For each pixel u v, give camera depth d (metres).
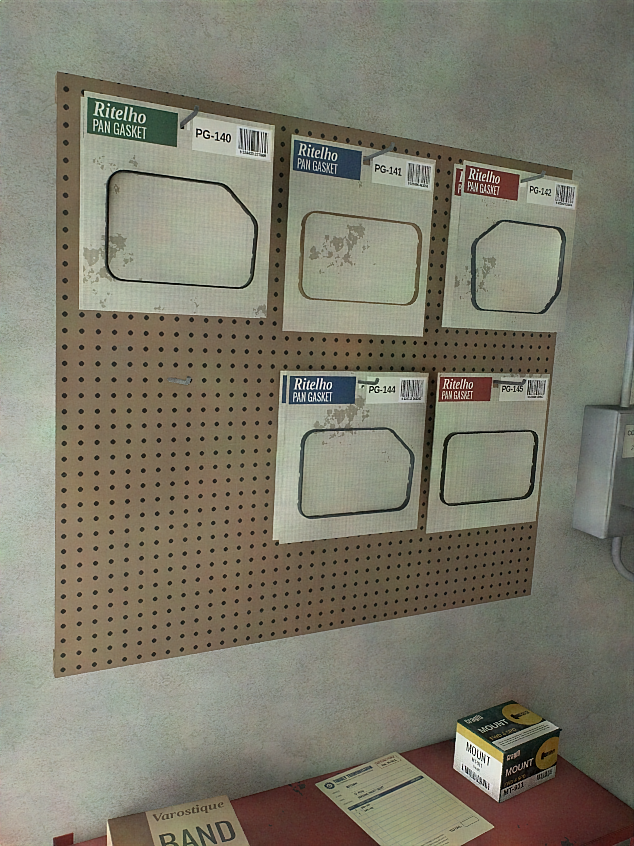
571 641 1.836
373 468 1.390
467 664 1.682
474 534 1.599
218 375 1.271
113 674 1.290
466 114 1.457
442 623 1.628
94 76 1.131
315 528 1.350
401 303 1.397
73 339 1.150
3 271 1.113
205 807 1.295
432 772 1.546
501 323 1.482
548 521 1.735
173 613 1.298
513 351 1.573
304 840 1.326
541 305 1.524
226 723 1.411
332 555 1.436
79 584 1.212
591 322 1.703
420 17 1.377
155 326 1.207
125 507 1.229
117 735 1.310
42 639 1.223
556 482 1.728
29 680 1.223
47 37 1.093
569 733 1.885
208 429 1.277
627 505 1.703
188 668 1.356
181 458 1.262
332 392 1.323
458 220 1.429
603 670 1.911
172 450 1.252
